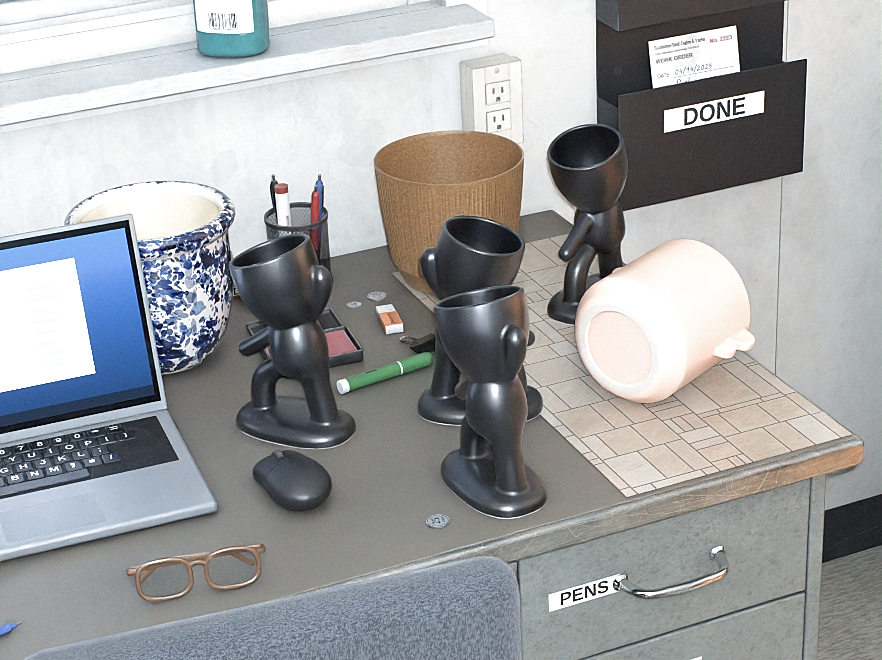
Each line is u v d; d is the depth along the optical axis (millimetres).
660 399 2124
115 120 2377
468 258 2032
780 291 2915
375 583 1532
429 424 2135
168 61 2340
